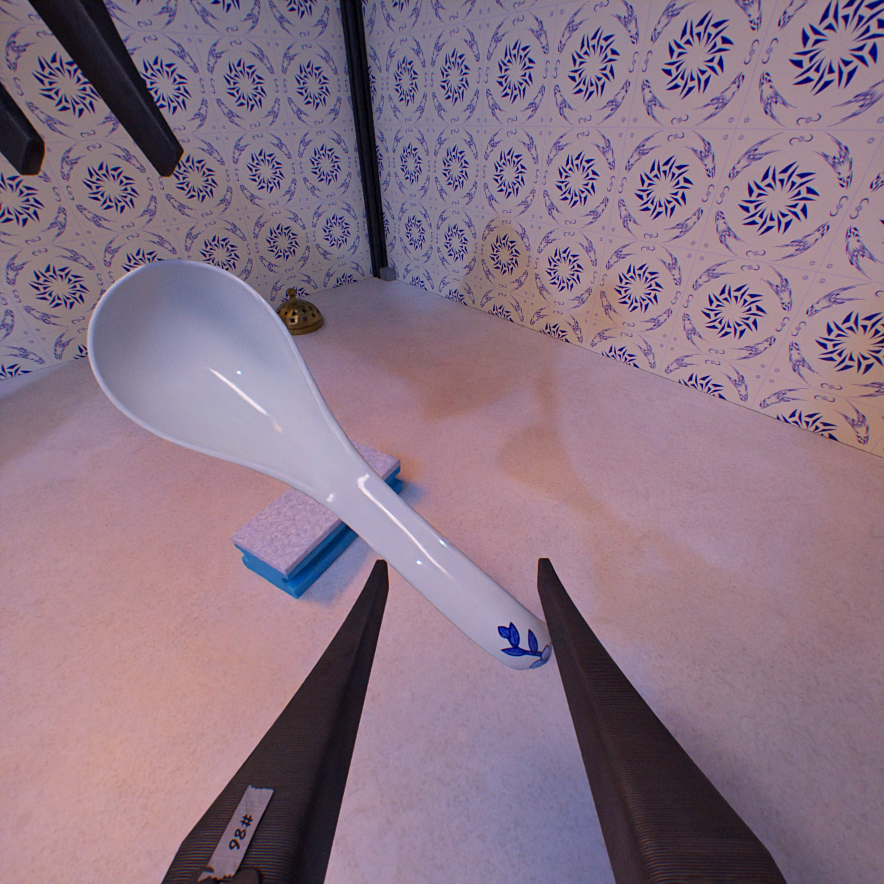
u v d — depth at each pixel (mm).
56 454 556
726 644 342
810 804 264
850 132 422
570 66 582
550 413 600
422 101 789
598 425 575
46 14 134
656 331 648
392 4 749
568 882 240
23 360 726
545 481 493
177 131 727
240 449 163
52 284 708
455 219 851
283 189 874
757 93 459
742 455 520
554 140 640
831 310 489
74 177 671
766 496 466
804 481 483
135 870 248
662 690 316
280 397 176
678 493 473
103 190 699
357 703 102
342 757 89
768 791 269
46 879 246
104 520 463
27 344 720
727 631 350
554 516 452
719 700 310
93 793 277
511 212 748
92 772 286
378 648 346
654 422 578
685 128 518
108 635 361
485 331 821
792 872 241
